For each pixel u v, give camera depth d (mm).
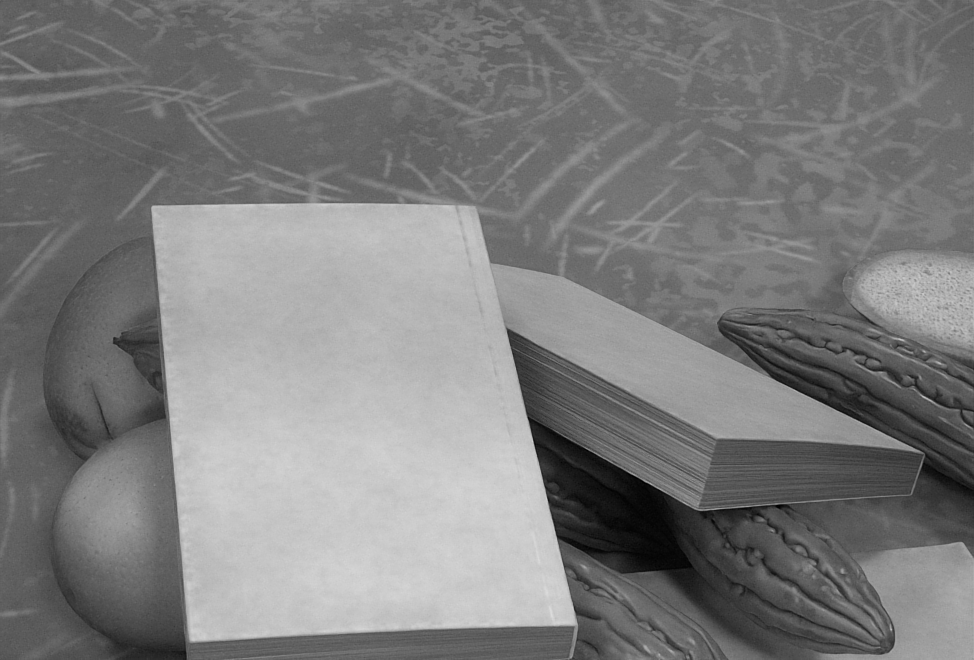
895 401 754
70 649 710
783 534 648
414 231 704
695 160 898
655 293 839
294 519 613
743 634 671
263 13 969
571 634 603
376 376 656
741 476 648
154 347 697
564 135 909
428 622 593
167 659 707
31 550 740
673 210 875
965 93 935
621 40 958
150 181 883
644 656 612
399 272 689
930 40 962
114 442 692
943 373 753
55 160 892
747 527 654
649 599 628
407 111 919
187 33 957
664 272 848
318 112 918
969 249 860
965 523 755
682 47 955
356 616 591
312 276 683
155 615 668
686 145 905
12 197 875
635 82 936
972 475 749
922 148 906
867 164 898
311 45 952
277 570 600
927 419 751
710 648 619
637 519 726
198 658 586
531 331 702
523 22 967
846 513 758
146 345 698
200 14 968
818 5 980
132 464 676
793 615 630
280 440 633
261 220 699
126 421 718
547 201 877
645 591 635
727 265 851
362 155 897
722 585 661
